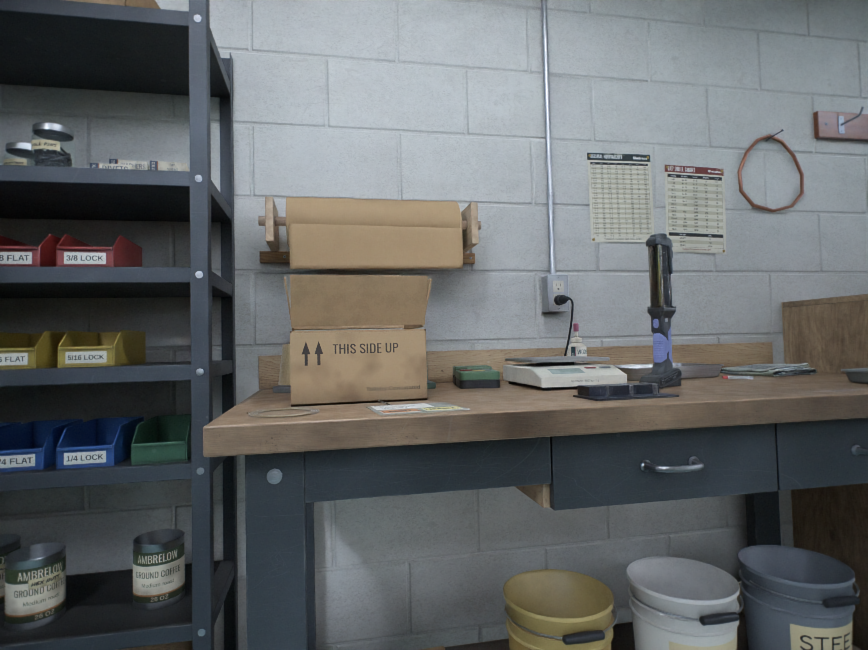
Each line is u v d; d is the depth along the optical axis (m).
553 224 1.614
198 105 1.127
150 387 1.401
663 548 1.660
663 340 1.217
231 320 1.441
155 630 1.070
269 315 1.466
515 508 1.575
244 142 1.474
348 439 0.812
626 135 1.698
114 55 1.239
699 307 1.721
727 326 1.738
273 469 0.836
